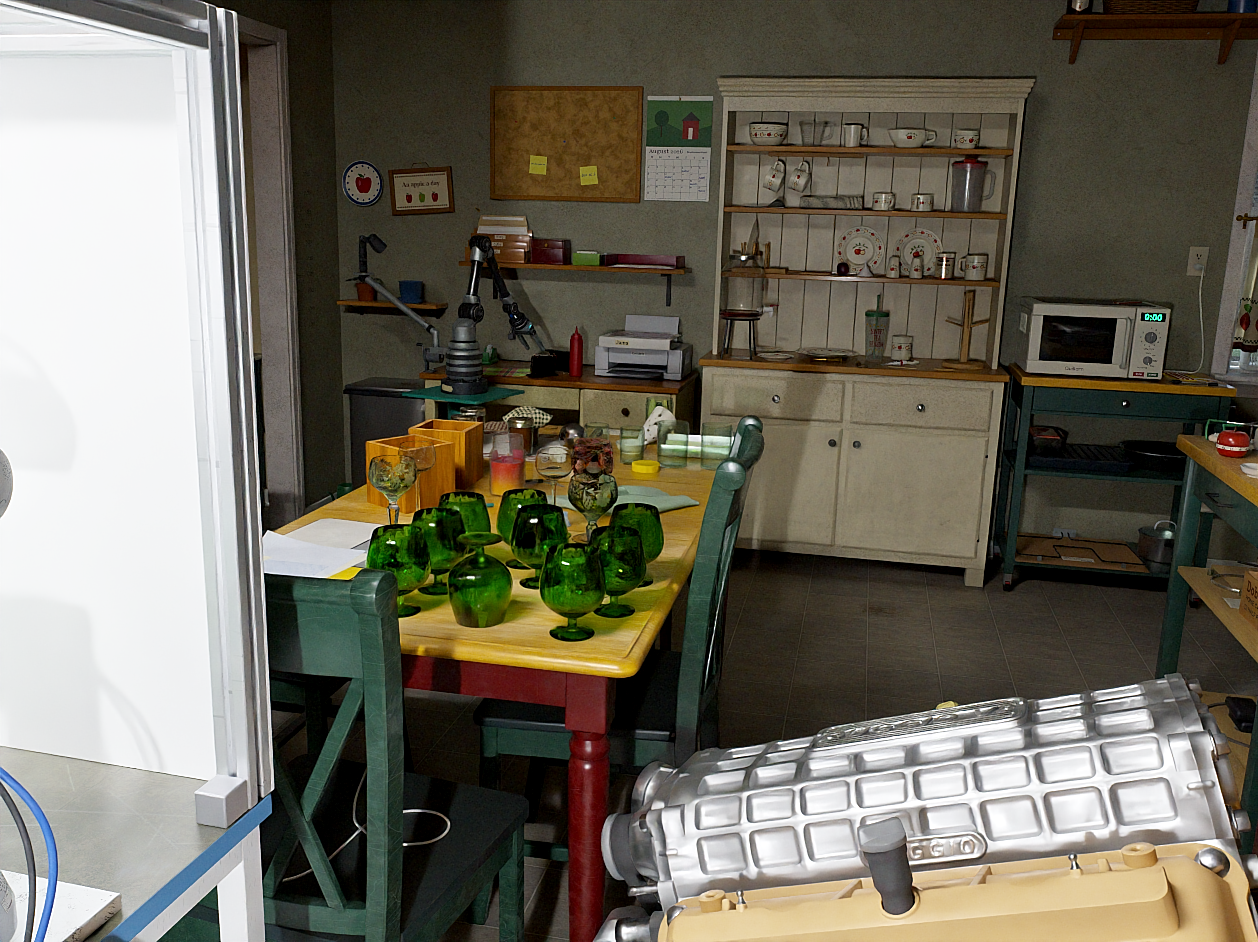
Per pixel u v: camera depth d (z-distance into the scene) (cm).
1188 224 437.8
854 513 446.1
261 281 472.7
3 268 114.3
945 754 140.1
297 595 126.7
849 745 146.7
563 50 474.4
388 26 488.1
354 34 492.0
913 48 445.2
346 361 526.5
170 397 112.5
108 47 101.6
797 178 446.5
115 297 111.7
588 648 168.9
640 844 152.4
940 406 430.0
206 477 108.8
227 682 114.3
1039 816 128.8
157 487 115.2
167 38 93.7
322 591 126.0
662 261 483.6
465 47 482.9
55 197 111.0
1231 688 351.5
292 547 214.1
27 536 120.8
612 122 474.6
